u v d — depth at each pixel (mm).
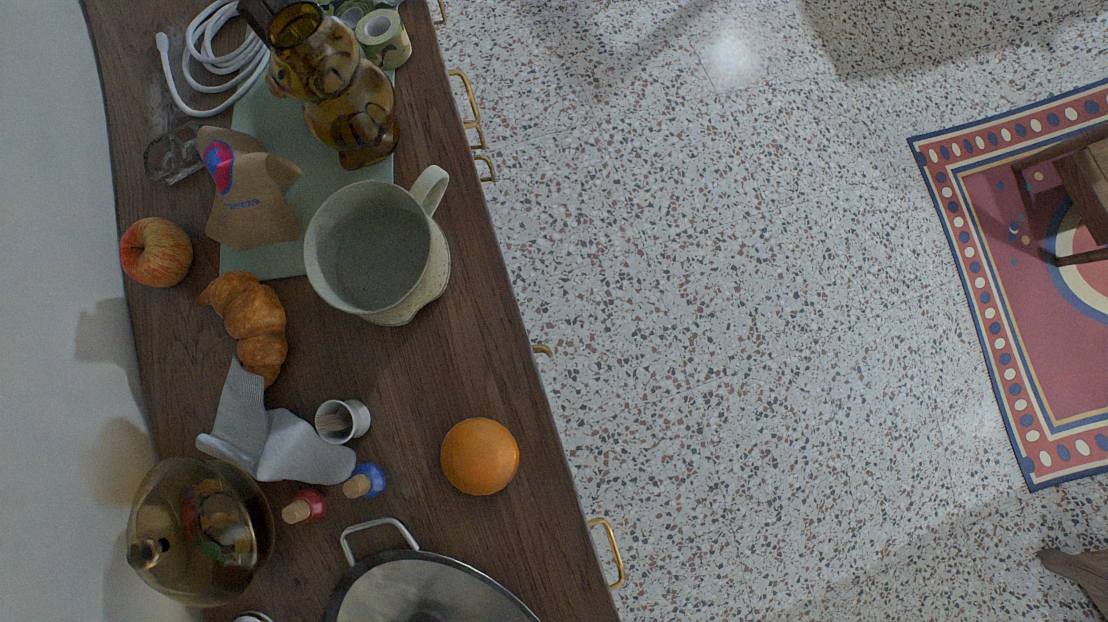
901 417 1295
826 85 1425
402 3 512
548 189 1367
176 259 435
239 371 433
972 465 1275
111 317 446
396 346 465
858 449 1285
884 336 1325
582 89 1406
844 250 1355
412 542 426
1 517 313
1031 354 1316
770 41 1442
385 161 482
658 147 1385
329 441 409
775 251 1352
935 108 1427
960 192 1383
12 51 430
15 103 412
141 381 468
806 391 1305
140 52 508
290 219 451
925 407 1299
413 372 462
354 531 421
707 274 1342
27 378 347
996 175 1394
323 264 419
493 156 1378
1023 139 1412
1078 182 1255
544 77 1410
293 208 476
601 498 1269
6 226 369
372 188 405
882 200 1378
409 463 452
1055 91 1441
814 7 1468
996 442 1284
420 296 429
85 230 438
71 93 467
